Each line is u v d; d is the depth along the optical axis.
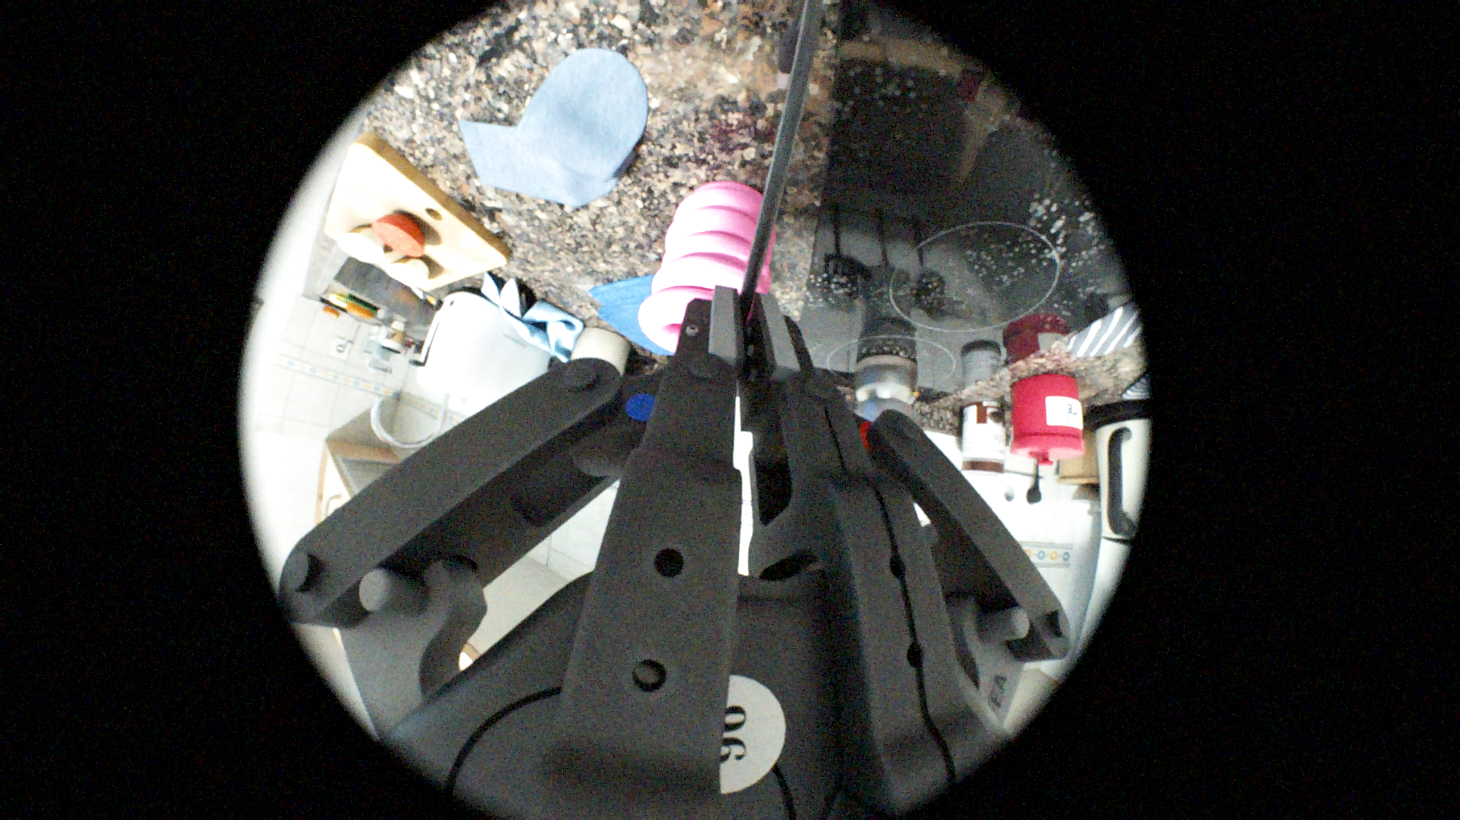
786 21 0.054
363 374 0.786
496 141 0.125
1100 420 0.196
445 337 0.352
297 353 0.491
